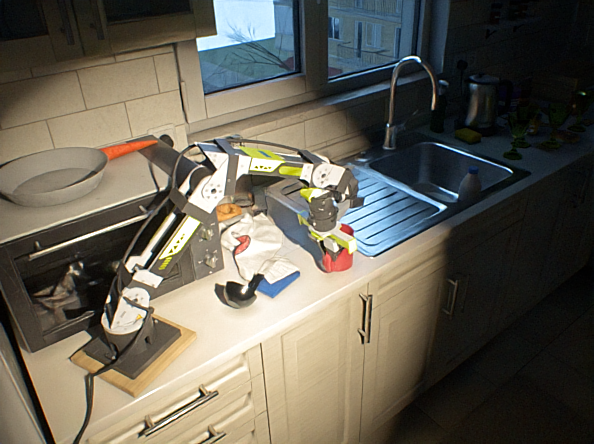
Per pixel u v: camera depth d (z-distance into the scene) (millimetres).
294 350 1239
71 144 1264
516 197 1576
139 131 1362
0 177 1044
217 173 904
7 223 944
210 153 883
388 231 1401
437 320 1672
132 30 938
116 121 1312
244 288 1091
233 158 906
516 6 2214
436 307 1634
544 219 1904
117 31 922
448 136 1985
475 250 1637
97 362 984
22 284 938
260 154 964
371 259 1281
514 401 1935
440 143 1920
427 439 1817
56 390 949
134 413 996
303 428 1417
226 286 1108
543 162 1745
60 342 1061
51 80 1175
